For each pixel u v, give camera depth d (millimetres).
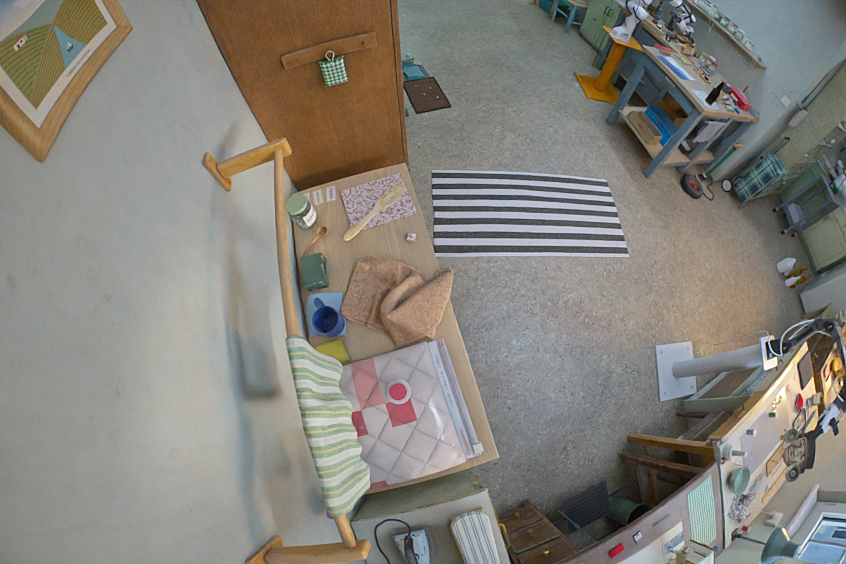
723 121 1528
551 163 2179
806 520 391
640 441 1409
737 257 1986
